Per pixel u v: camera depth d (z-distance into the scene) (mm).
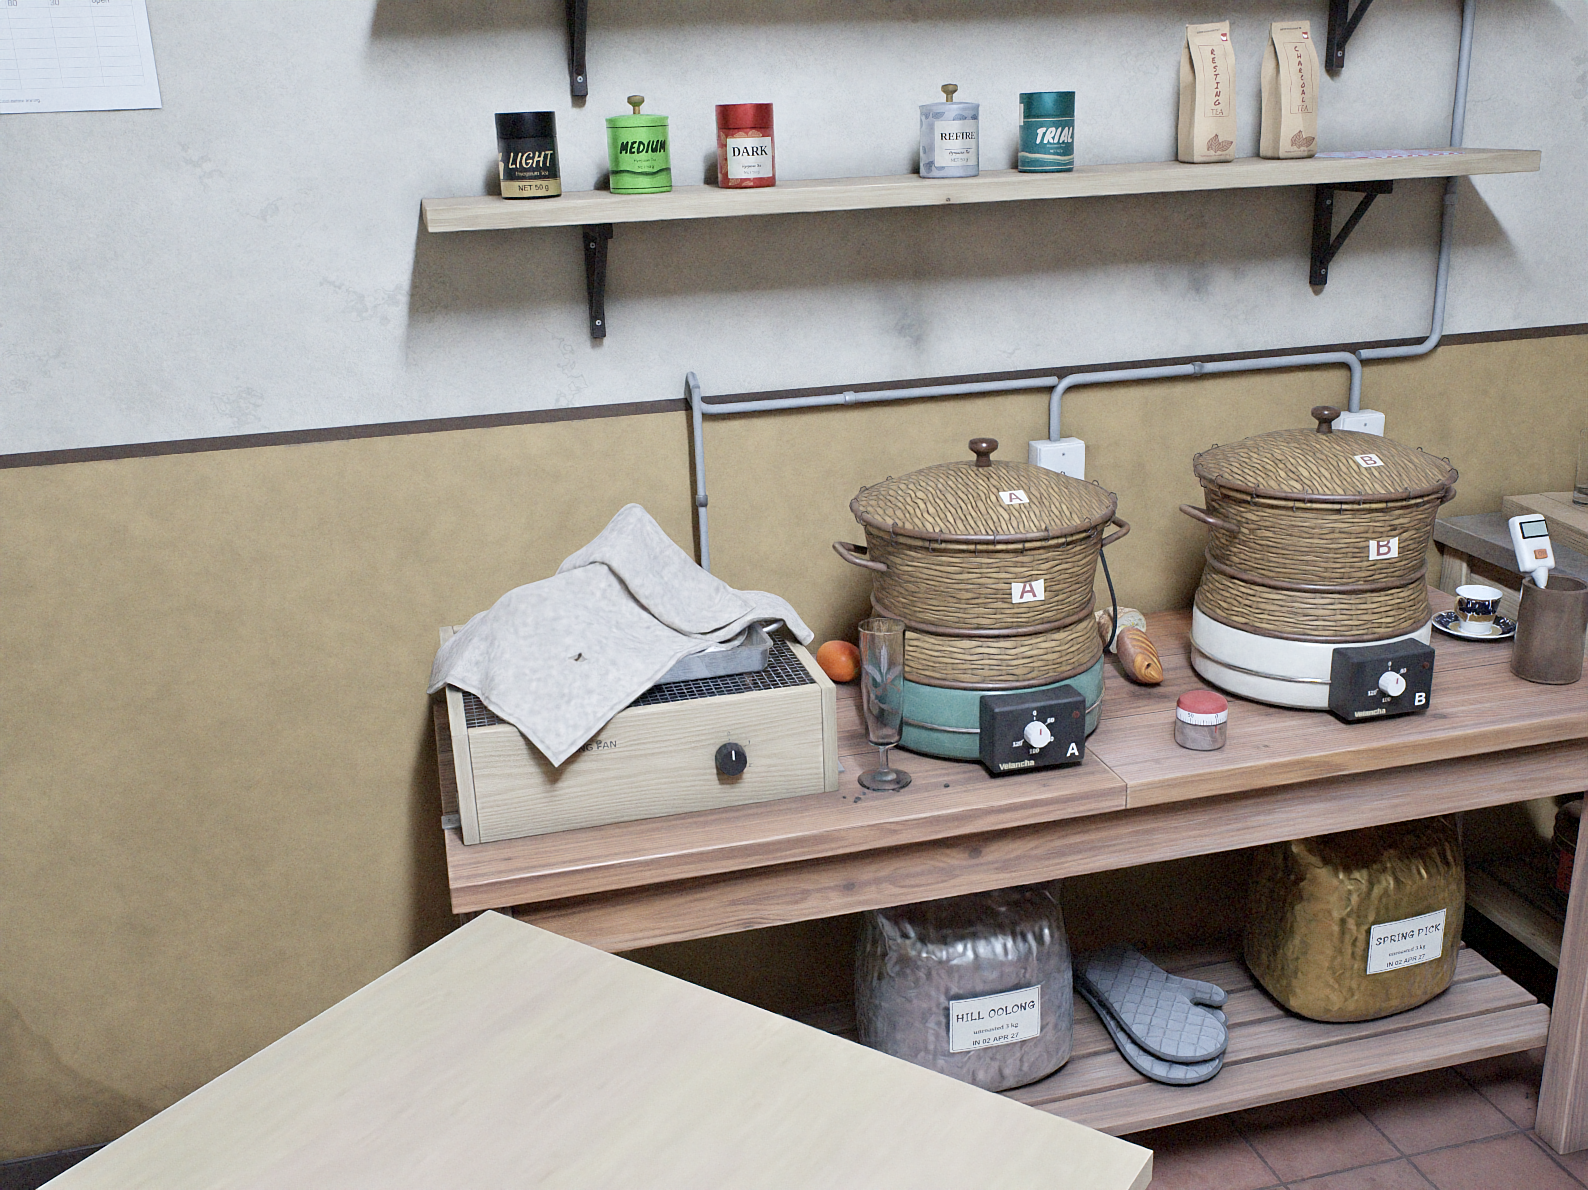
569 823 1720
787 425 2124
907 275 2103
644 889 1700
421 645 2087
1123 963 2316
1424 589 1979
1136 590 2349
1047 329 2180
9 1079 2127
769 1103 1020
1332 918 2168
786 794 1779
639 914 1708
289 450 1963
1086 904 2508
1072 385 2201
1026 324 2170
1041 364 2194
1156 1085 2120
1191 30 2004
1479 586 2231
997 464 1881
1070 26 2054
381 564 2039
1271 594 1947
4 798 2006
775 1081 1042
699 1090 1036
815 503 2170
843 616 2236
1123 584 2340
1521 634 2039
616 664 1740
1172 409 2270
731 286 2045
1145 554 2334
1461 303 2341
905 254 2093
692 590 1896
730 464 2120
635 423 2068
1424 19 2182
